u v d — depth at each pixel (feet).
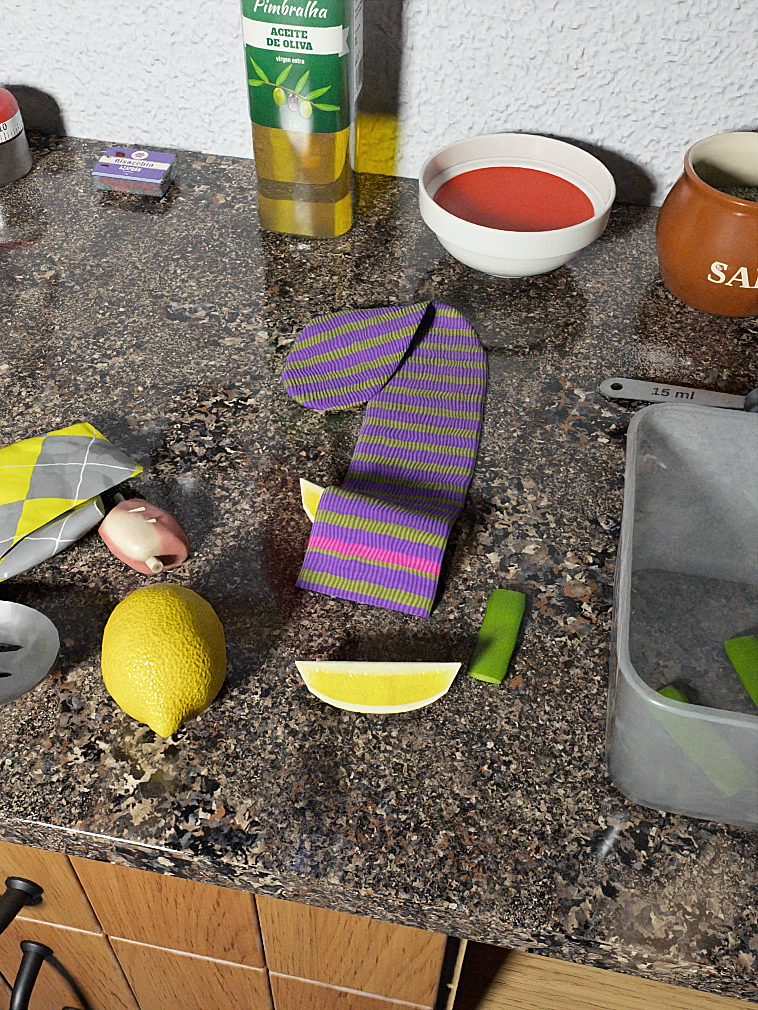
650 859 1.476
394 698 1.610
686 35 2.387
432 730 1.614
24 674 1.634
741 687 1.677
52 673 1.677
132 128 2.855
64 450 1.941
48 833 1.512
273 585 1.808
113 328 2.306
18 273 2.445
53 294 2.390
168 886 1.716
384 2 2.470
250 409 2.126
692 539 1.897
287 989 1.983
